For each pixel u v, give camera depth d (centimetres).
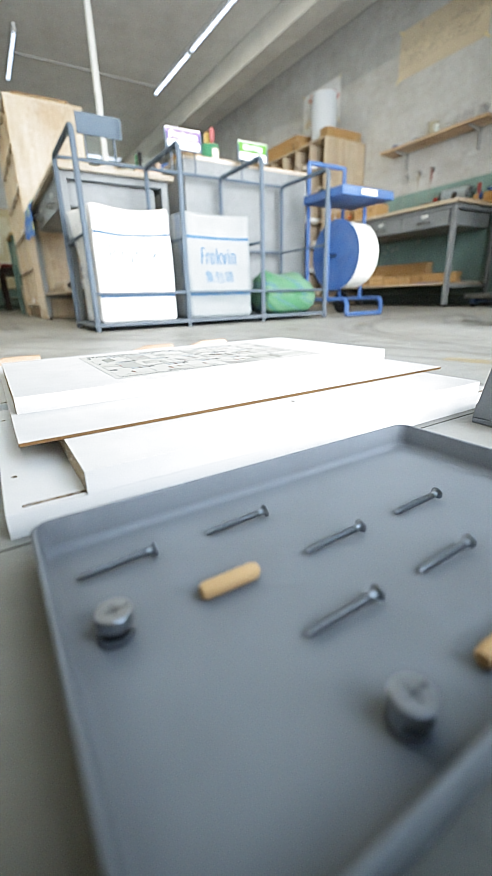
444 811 9.7
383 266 443.1
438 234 383.3
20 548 23.0
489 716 13.0
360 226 243.3
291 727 12.8
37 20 426.6
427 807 9.2
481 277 376.9
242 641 16.0
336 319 221.2
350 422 37.0
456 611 17.2
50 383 42.8
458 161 375.0
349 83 457.1
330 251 255.0
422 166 404.4
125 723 13.1
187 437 30.8
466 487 28.0
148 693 14.0
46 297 322.1
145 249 188.9
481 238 370.6
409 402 40.9
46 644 16.5
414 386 45.2
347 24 445.3
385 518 24.5
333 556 21.1
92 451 28.5
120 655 15.6
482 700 13.5
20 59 493.9
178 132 213.5
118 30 445.9
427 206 336.8
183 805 10.9
